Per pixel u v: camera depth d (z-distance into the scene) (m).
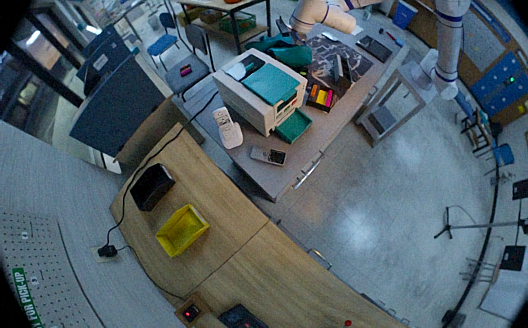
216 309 0.477
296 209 1.452
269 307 0.483
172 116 1.096
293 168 0.630
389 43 0.880
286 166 0.633
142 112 0.846
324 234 1.381
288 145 0.655
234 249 0.553
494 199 1.195
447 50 0.360
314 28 0.888
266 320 0.464
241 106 0.591
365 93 0.724
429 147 1.576
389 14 2.499
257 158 0.624
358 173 1.522
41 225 0.136
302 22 0.528
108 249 0.388
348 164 1.549
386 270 1.227
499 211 0.950
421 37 2.288
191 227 0.572
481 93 1.605
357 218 1.405
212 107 0.715
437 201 1.380
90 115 0.516
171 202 0.603
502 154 0.876
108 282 0.293
